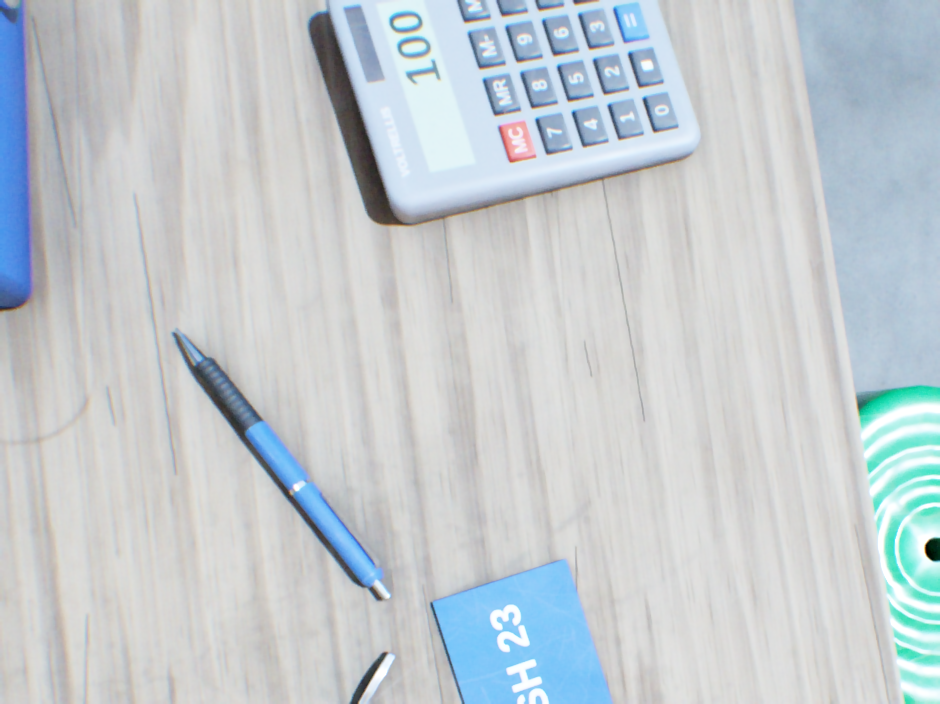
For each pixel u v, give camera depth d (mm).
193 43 376
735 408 404
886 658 406
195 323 367
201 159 373
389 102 369
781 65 421
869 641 406
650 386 398
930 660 765
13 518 349
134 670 352
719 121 414
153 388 362
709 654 393
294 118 380
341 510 371
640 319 399
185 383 364
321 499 362
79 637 350
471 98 377
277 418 369
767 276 412
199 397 365
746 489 402
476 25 380
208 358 359
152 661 354
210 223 371
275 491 367
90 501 355
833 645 403
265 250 374
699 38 415
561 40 385
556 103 384
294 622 364
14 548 349
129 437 359
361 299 379
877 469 768
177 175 370
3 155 333
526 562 382
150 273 365
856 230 1274
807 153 420
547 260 394
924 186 1298
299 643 364
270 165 377
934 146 1306
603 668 384
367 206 383
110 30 370
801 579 403
